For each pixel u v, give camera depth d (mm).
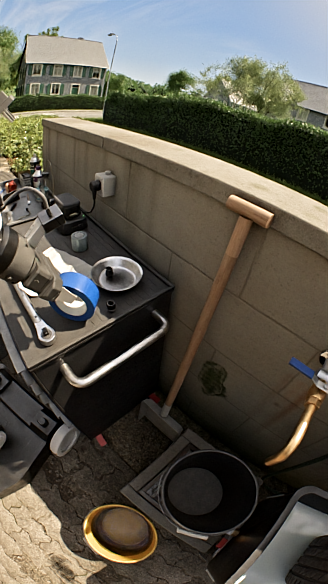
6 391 726
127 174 729
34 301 492
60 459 692
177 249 692
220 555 306
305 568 167
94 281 572
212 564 269
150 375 899
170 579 291
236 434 891
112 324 521
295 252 475
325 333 486
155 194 675
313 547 244
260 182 600
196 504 515
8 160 3863
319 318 485
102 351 541
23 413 687
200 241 626
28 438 615
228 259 512
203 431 1060
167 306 711
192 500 527
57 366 420
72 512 479
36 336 419
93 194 765
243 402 761
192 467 639
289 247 480
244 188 506
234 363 711
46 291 363
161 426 982
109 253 739
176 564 380
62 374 445
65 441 718
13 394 734
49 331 421
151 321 676
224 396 820
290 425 657
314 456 640
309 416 349
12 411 669
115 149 712
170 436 964
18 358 390
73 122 1030
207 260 633
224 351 720
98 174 755
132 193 743
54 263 615
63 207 719
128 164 711
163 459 648
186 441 733
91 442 836
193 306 735
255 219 460
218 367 771
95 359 531
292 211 456
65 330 462
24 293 471
